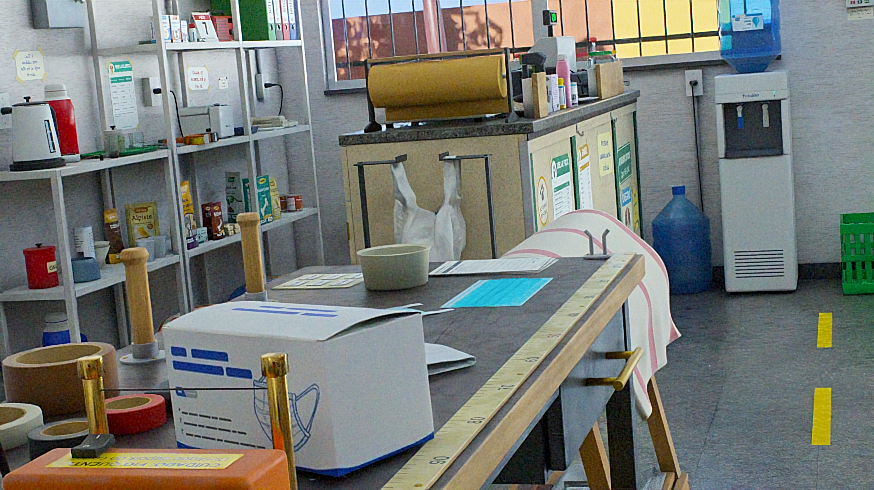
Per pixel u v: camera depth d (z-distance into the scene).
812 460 3.566
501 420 1.034
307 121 6.334
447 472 0.913
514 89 5.084
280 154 6.783
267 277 6.230
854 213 6.017
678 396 4.324
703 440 3.825
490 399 1.083
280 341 0.926
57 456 0.757
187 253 5.105
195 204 5.805
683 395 4.331
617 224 2.655
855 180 6.071
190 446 1.020
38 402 1.166
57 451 0.768
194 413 1.008
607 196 5.136
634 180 5.823
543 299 1.527
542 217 4.007
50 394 1.164
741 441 3.786
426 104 3.967
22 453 1.052
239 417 0.971
